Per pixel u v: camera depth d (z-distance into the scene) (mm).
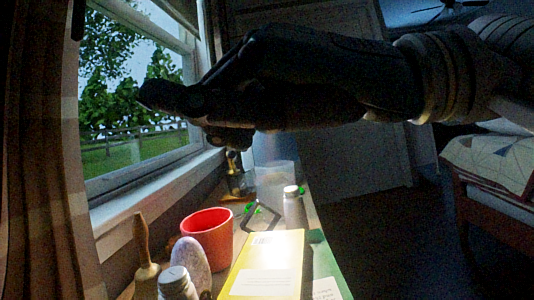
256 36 106
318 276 274
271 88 103
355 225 1507
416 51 111
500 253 864
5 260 135
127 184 468
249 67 103
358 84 100
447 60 102
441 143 3100
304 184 765
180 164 735
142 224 301
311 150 2036
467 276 799
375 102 102
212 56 1164
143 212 415
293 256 301
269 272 271
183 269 229
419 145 2088
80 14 217
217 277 334
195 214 427
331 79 99
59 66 216
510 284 719
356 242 1298
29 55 184
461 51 101
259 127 98
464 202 995
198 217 428
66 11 231
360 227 1466
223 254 358
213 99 94
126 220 361
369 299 826
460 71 99
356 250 1216
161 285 203
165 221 500
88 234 207
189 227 401
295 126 100
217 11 1126
